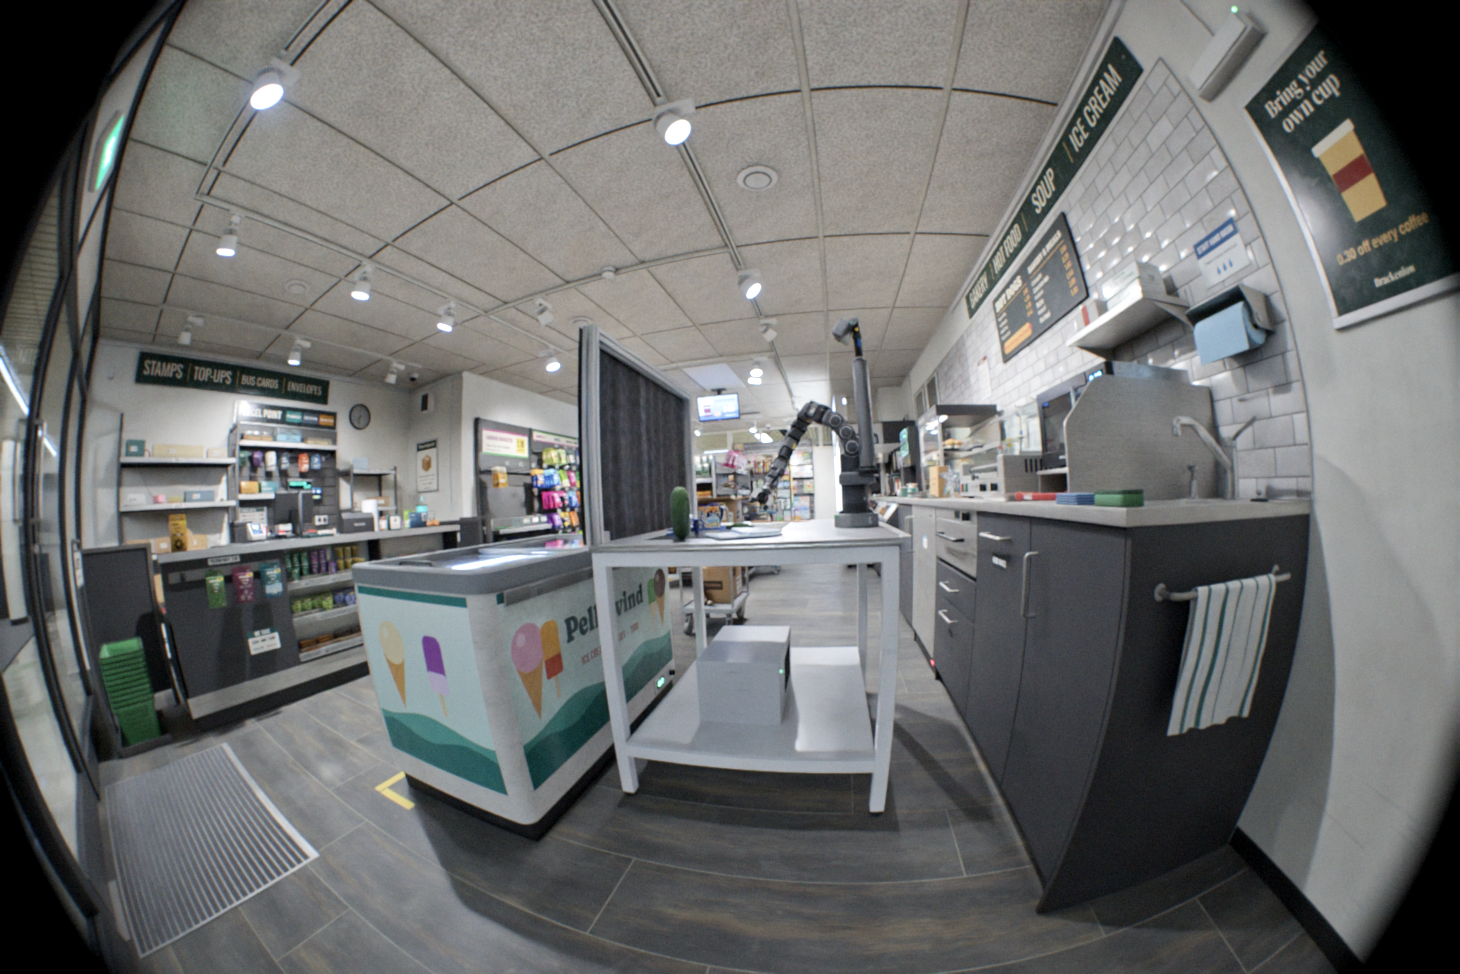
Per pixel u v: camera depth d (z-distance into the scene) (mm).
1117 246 993
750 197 1968
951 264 2566
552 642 1210
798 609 3815
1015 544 1065
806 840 1044
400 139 1025
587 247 2327
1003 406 2475
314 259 1532
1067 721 699
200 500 1720
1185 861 463
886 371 5471
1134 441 810
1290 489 447
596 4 697
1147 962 281
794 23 843
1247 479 610
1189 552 500
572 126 1290
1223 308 563
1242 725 445
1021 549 1024
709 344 4372
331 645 1832
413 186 1351
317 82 510
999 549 1191
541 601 1176
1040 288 1663
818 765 1142
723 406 6190
